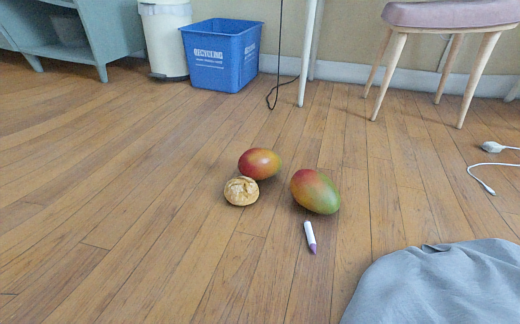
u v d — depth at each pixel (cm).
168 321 52.7
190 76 148.9
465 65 147.3
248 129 115.0
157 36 145.0
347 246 68.2
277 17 159.0
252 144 105.5
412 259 58.7
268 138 109.5
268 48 169.3
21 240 67.7
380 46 130.0
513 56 142.1
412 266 57.7
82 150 98.5
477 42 141.6
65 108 125.3
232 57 134.8
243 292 57.8
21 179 85.2
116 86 149.1
